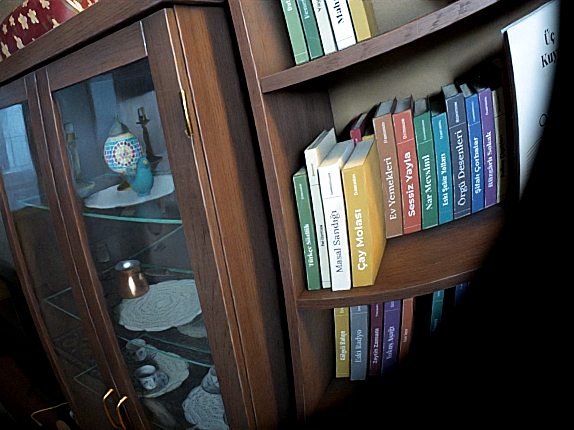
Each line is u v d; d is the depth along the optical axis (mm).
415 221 394
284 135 466
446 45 502
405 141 428
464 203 340
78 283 589
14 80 740
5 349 1311
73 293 602
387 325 361
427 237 355
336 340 422
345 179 381
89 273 564
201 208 414
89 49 563
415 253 338
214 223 413
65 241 613
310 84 593
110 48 531
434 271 273
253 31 477
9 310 1162
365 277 338
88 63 564
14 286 1708
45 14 759
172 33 463
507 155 300
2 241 1762
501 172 302
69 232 603
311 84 597
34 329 1584
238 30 471
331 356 421
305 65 412
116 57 522
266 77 446
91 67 559
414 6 551
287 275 393
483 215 300
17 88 728
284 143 460
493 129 325
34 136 680
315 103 590
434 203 377
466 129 359
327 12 513
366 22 465
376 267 349
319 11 516
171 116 452
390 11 584
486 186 317
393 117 446
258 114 446
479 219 299
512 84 285
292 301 381
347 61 376
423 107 454
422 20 317
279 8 572
